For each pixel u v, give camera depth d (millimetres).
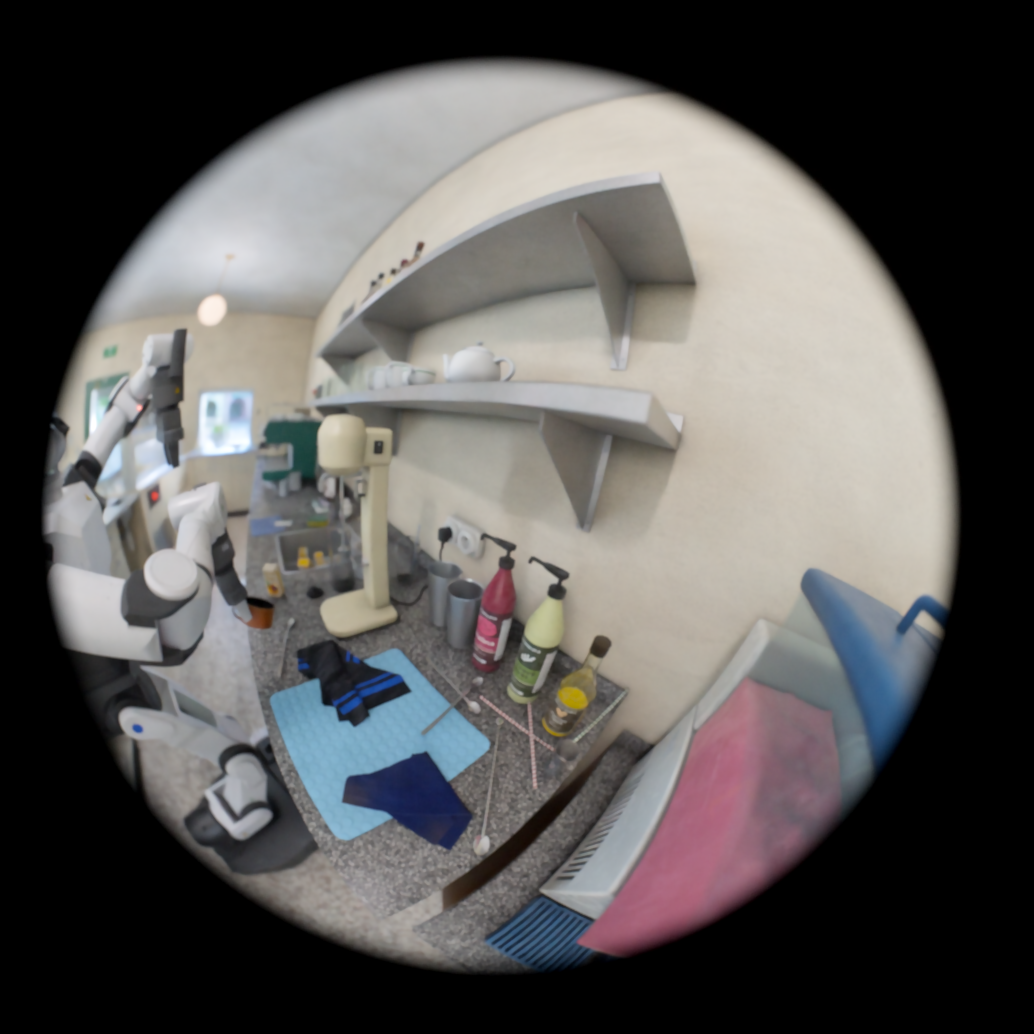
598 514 519
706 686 376
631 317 398
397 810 238
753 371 279
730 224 190
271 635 495
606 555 516
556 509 584
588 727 434
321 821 176
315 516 1138
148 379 193
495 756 378
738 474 332
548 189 410
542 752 397
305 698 383
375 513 587
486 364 475
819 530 236
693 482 387
